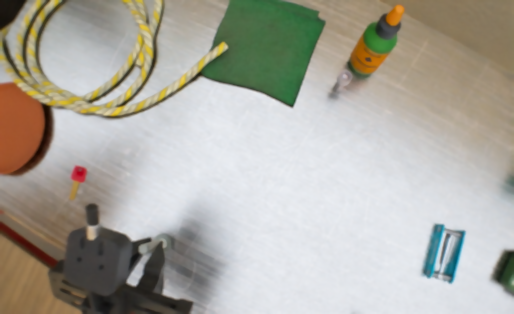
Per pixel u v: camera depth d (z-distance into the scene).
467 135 0.494
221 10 0.515
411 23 0.514
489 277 0.470
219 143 0.492
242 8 0.506
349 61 0.506
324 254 0.475
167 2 0.518
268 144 0.492
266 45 0.500
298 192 0.485
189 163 0.489
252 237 0.478
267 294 0.469
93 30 0.513
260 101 0.499
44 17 0.510
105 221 0.480
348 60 0.506
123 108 0.485
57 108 0.499
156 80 0.503
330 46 0.509
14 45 0.512
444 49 0.509
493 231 0.478
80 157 0.490
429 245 0.476
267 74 0.495
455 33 0.905
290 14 0.506
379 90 0.501
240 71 0.495
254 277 0.472
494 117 0.497
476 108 0.499
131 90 0.490
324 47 0.509
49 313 0.518
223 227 0.480
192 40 0.510
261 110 0.498
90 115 0.497
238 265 0.474
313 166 0.489
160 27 0.513
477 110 0.498
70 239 0.263
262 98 0.500
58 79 0.504
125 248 0.271
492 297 0.467
